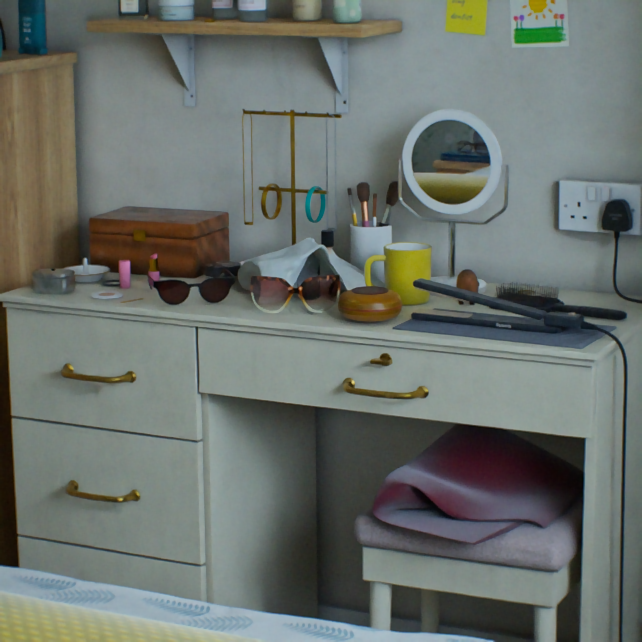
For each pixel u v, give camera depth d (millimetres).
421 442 3532
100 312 3250
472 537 2941
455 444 3167
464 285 3193
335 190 3430
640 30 3197
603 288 3316
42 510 3396
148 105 3653
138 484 3292
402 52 3399
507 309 3007
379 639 2045
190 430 3222
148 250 3480
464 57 3348
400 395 2986
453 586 3031
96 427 3323
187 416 3219
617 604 3108
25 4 3610
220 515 3291
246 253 3620
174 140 3643
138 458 3281
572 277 3338
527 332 2991
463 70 3354
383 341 3021
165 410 3237
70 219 3727
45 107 3616
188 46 3584
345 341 3051
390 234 3396
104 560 3356
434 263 3451
